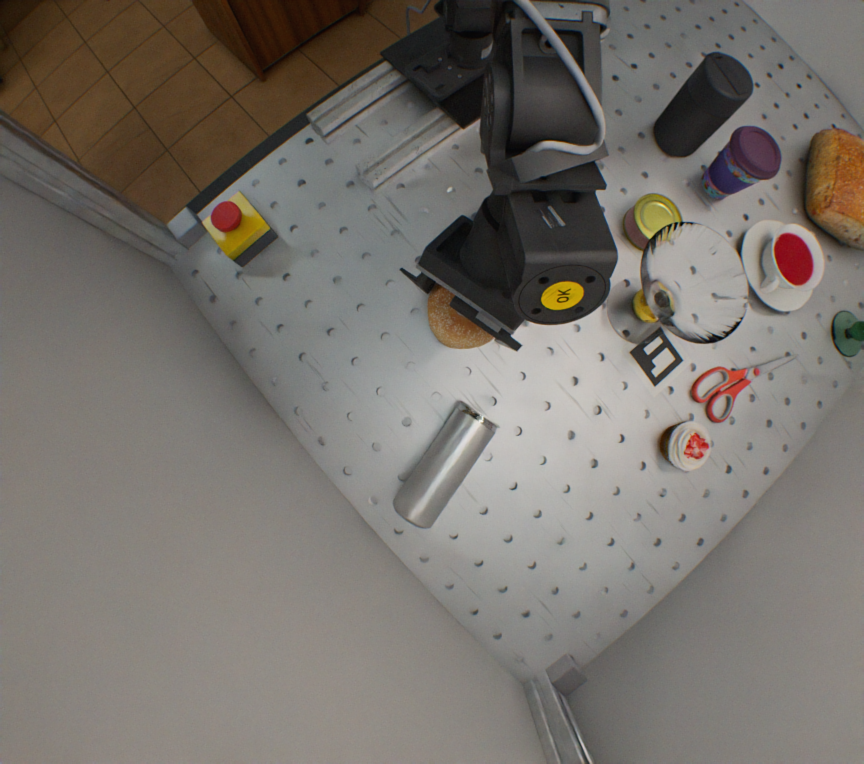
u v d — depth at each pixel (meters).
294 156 0.595
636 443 0.570
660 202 0.553
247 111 1.397
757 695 0.322
